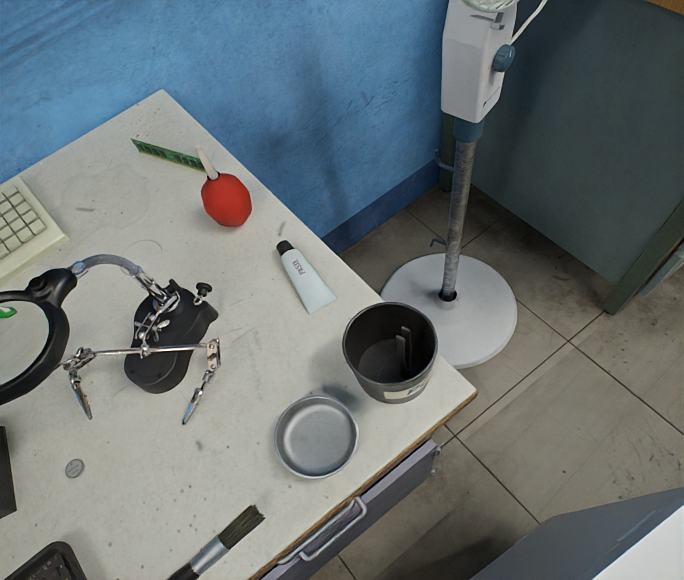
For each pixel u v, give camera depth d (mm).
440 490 1213
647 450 1184
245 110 976
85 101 778
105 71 765
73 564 472
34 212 699
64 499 521
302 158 1171
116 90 795
